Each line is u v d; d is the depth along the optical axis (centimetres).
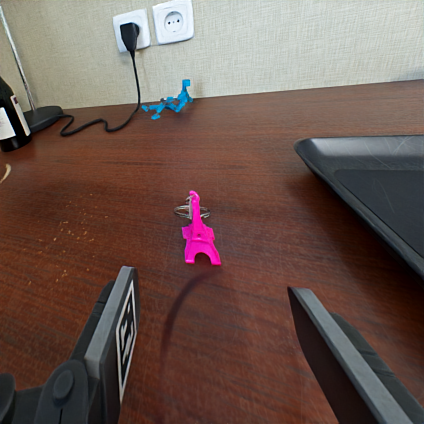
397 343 7.7
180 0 34.1
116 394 5.4
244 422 6.7
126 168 21.9
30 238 15.6
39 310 10.9
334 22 29.9
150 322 9.6
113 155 25.1
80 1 40.8
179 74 40.2
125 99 46.4
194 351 8.5
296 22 31.3
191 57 38.2
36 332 10.1
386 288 9.1
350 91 29.5
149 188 18.3
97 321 6.4
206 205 15.3
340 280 9.7
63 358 9.0
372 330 8.1
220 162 19.8
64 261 13.3
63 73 49.0
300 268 10.5
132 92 45.1
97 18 41.0
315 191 14.7
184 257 12.1
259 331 8.6
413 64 29.0
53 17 44.0
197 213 11.3
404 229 10.8
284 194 14.9
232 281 10.5
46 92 53.2
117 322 6.0
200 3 34.3
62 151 29.0
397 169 14.6
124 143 27.6
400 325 8.1
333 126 22.0
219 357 8.2
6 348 9.7
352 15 29.0
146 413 7.3
